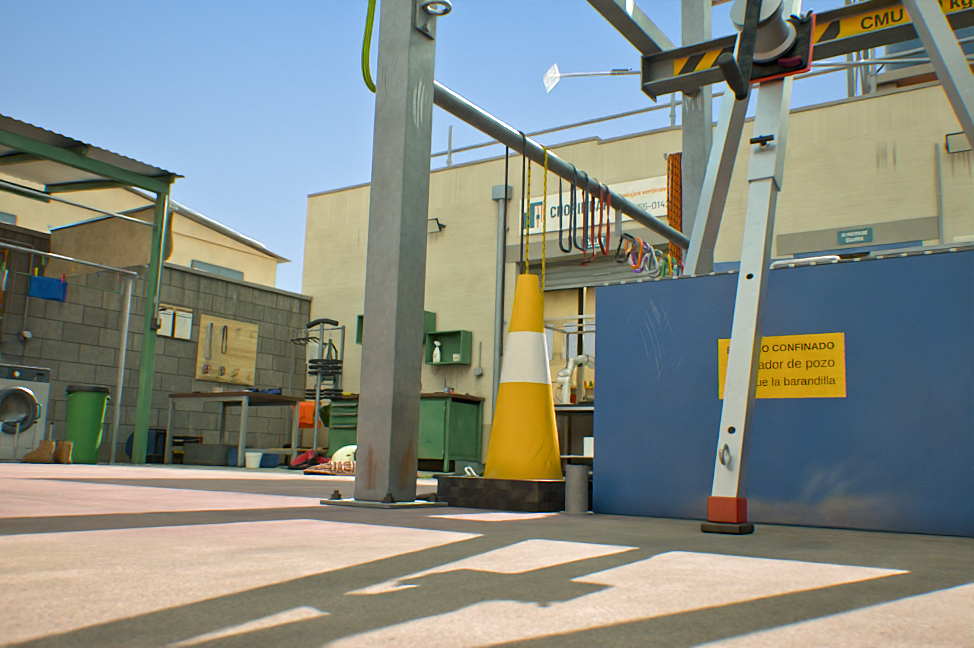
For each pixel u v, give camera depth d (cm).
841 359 163.2
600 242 279.1
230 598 59.4
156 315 749.1
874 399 159.0
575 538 119.1
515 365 201.7
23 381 796.0
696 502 174.8
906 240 771.3
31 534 100.3
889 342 159.0
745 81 160.0
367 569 77.7
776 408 168.6
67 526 112.5
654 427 182.0
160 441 918.3
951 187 757.7
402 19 203.9
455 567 81.3
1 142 651.8
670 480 178.4
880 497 156.1
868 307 161.9
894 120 792.2
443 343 1039.9
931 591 74.9
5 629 46.8
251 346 1088.9
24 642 43.8
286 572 73.9
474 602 61.1
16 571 69.3
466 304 1033.3
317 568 77.3
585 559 92.2
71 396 701.1
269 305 1119.6
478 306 1023.1
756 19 166.6
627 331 188.7
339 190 1179.6
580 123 985.0
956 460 150.3
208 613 53.5
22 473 362.2
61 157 688.8
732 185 869.6
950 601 69.2
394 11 205.7
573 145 981.5
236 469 677.1
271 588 64.6
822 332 165.9
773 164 166.7
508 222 1016.4
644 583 74.2
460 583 70.5
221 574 71.4
